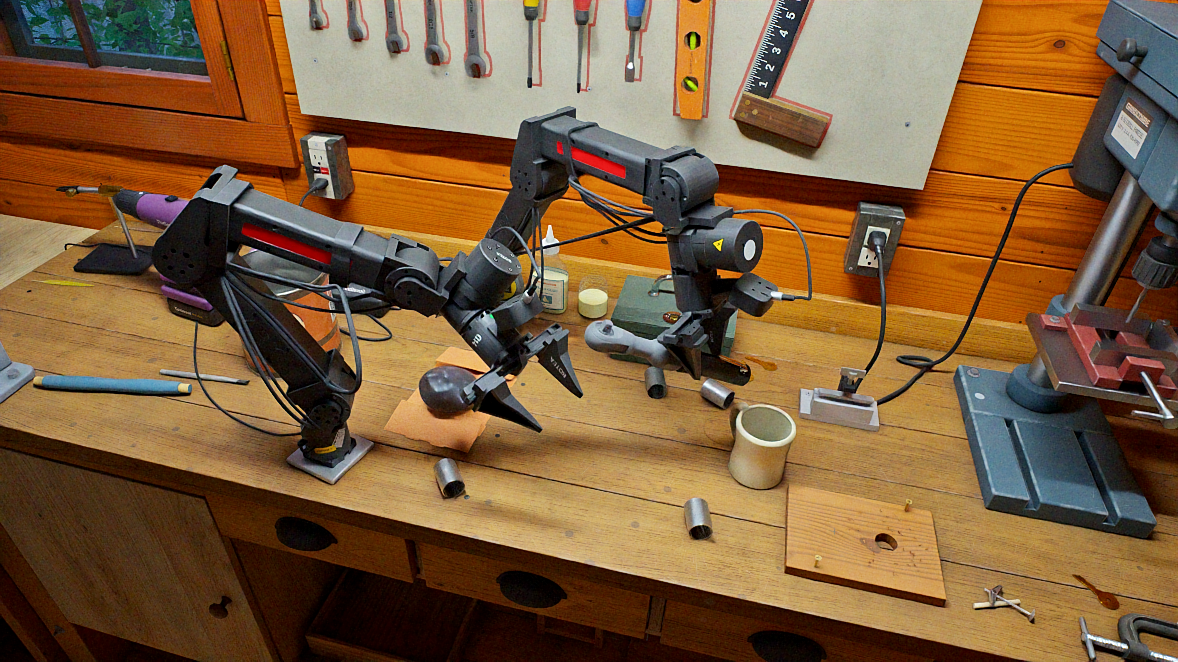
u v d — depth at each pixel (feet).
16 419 3.540
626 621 3.305
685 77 3.577
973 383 3.816
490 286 2.824
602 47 3.675
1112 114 3.059
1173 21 2.695
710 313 2.964
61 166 5.178
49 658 5.346
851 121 3.585
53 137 5.041
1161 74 2.562
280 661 4.578
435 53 3.907
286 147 4.543
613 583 3.005
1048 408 3.609
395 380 3.874
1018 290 3.980
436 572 3.454
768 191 4.011
